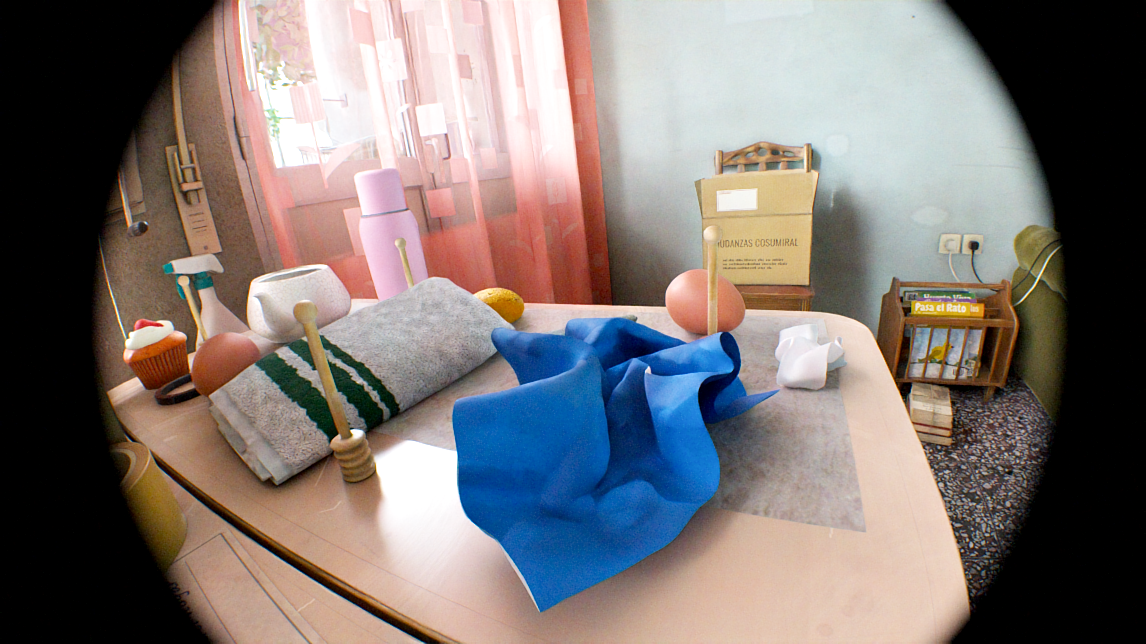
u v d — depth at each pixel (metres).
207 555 0.185
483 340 0.372
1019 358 1.338
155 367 0.403
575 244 1.744
